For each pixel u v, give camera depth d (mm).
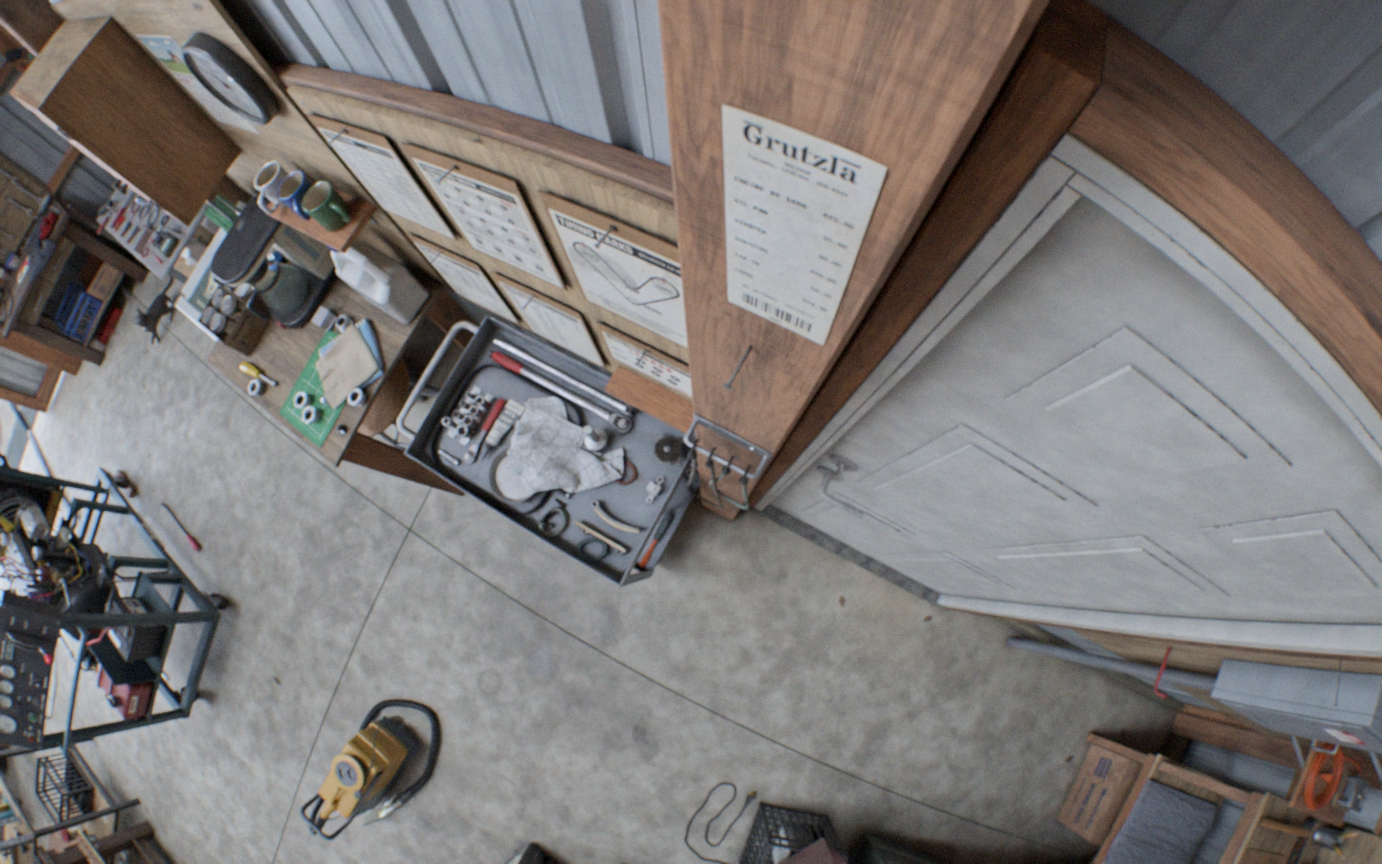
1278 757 1296
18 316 1628
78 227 1882
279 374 1415
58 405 2363
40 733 970
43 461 2252
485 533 2218
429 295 1453
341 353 1395
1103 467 581
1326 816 805
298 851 1895
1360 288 172
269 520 2222
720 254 363
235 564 2177
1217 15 158
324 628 2129
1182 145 184
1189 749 1837
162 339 2429
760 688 2099
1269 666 738
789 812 1994
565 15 412
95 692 1991
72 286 2219
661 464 1460
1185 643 850
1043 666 2092
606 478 1419
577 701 2088
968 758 2022
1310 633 520
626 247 689
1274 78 160
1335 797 810
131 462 2279
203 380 2368
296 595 2155
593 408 1466
